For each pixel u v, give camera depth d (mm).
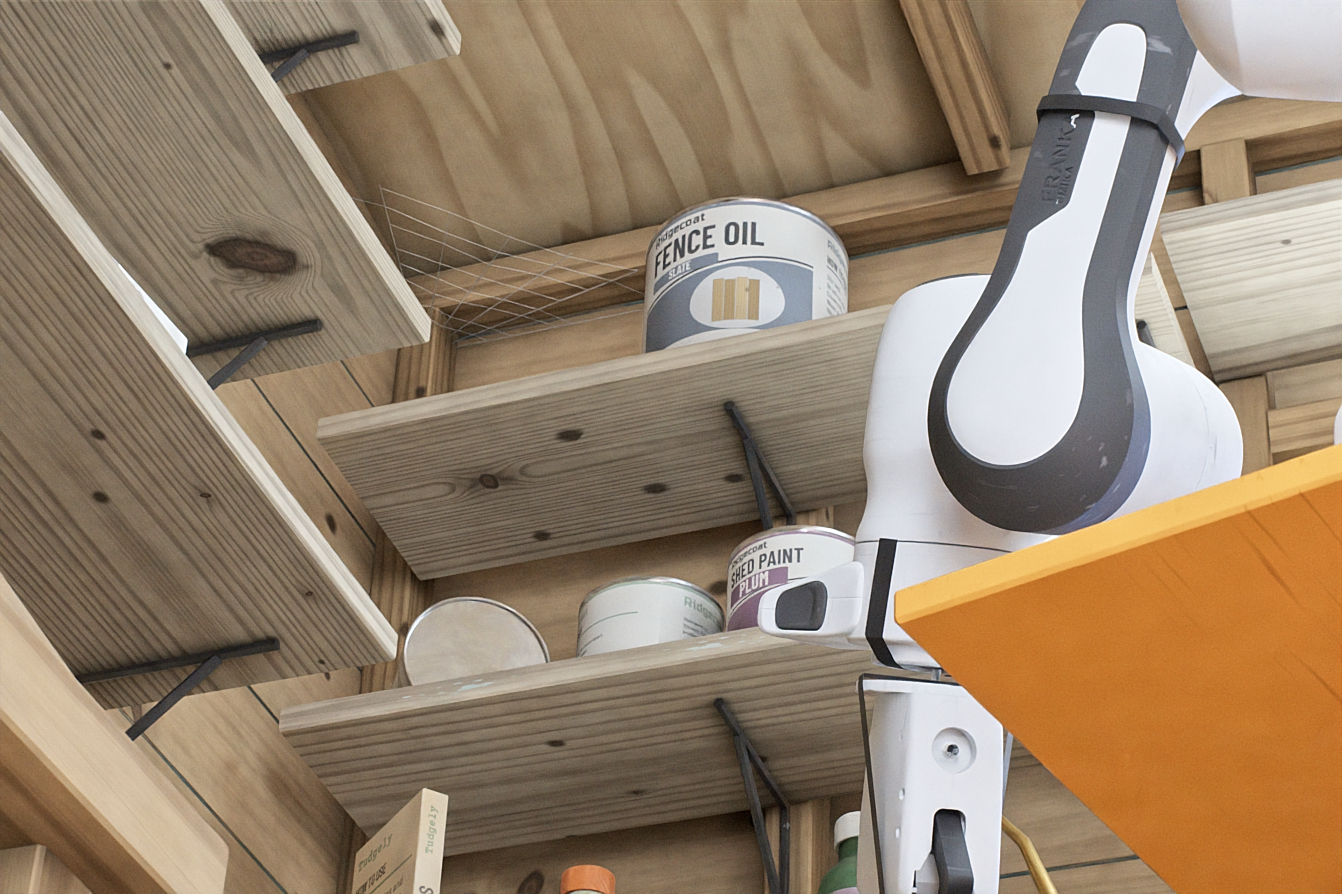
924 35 2542
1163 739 1006
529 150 2746
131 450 1866
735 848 2450
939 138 2702
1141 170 1438
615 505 2555
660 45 2650
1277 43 1183
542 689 2288
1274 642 961
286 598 1979
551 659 2617
